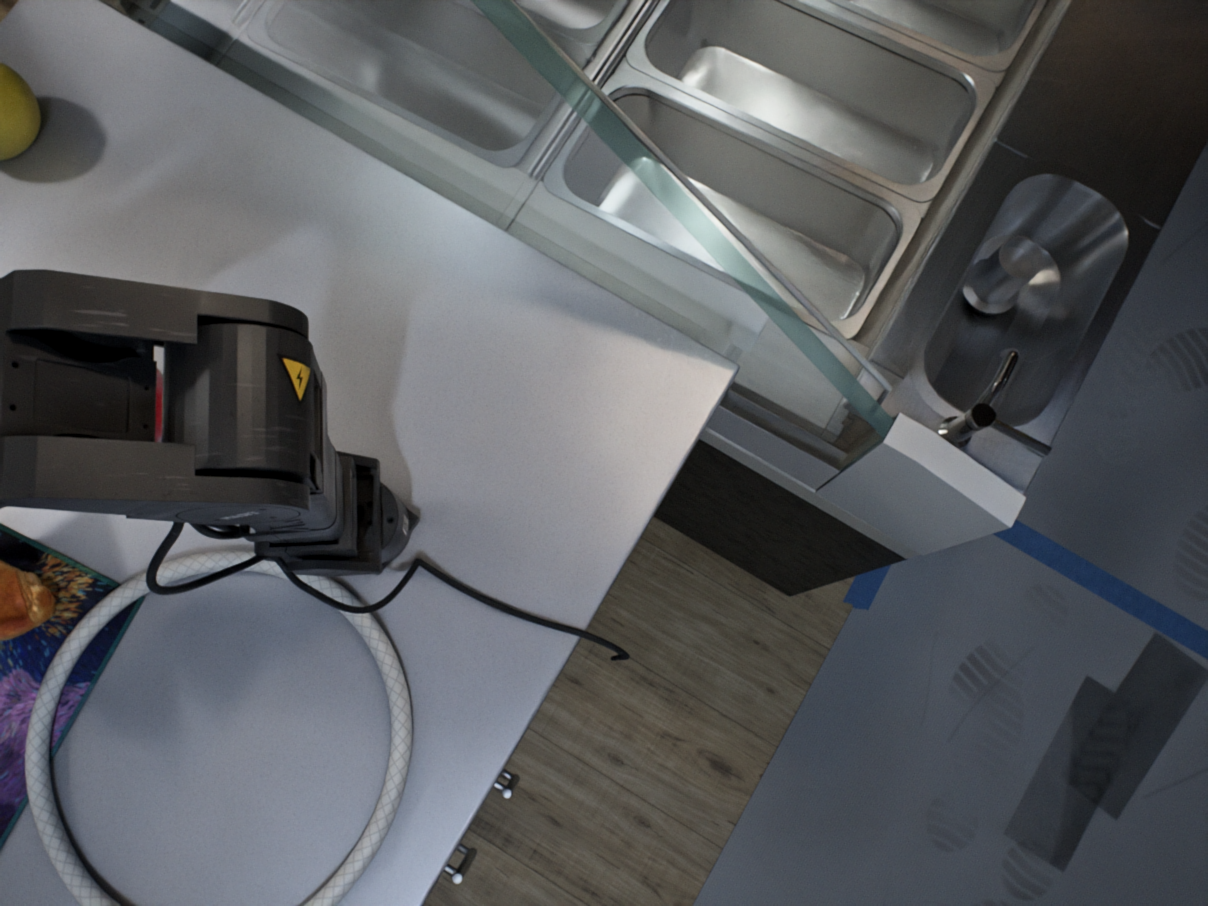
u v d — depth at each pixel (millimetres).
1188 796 1741
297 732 755
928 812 1730
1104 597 1809
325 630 770
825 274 1143
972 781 1741
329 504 554
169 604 773
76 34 871
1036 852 1719
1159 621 1801
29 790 729
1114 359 1901
